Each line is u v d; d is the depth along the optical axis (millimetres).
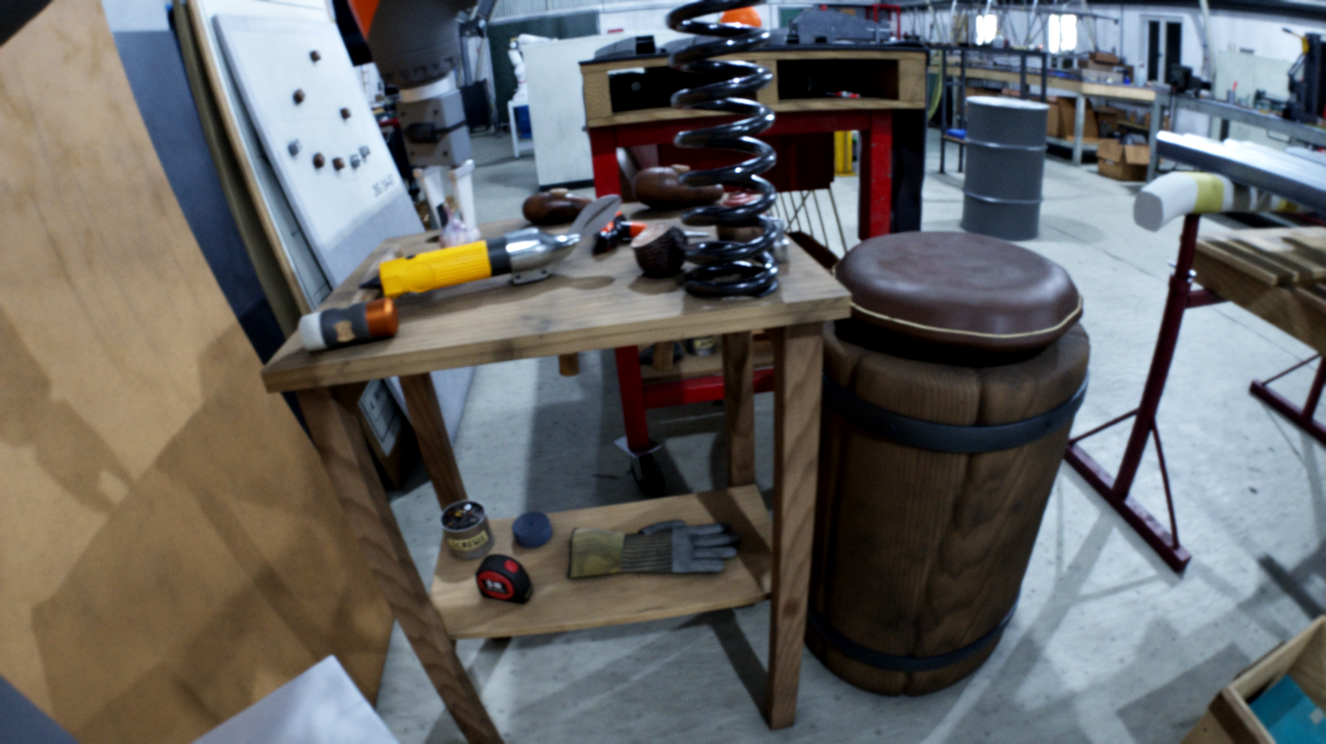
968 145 3112
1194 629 901
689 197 879
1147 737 741
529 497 1529
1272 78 4485
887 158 1246
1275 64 4382
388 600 676
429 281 616
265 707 318
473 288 661
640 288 617
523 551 916
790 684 854
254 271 1203
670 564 859
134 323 717
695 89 493
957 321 675
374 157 1841
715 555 873
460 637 775
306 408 555
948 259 822
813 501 692
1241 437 1389
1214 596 954
